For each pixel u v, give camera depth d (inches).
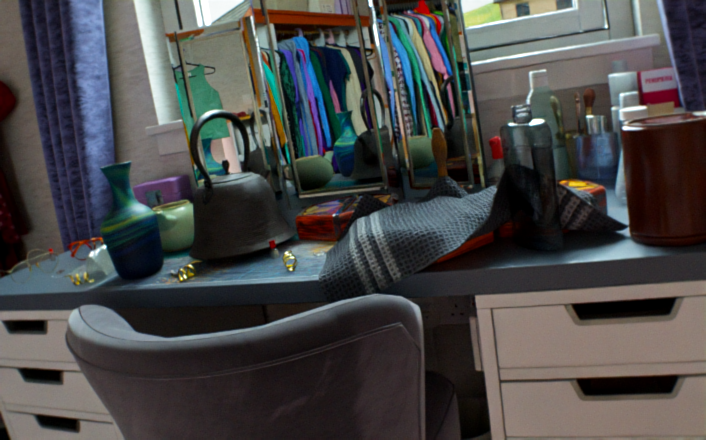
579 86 45.76
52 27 54.86
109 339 27.53
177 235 44.63
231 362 24.57
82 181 58.45
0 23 65.94
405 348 26.91
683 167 24.94
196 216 39.52
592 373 27.71
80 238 60.02
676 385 26.34
